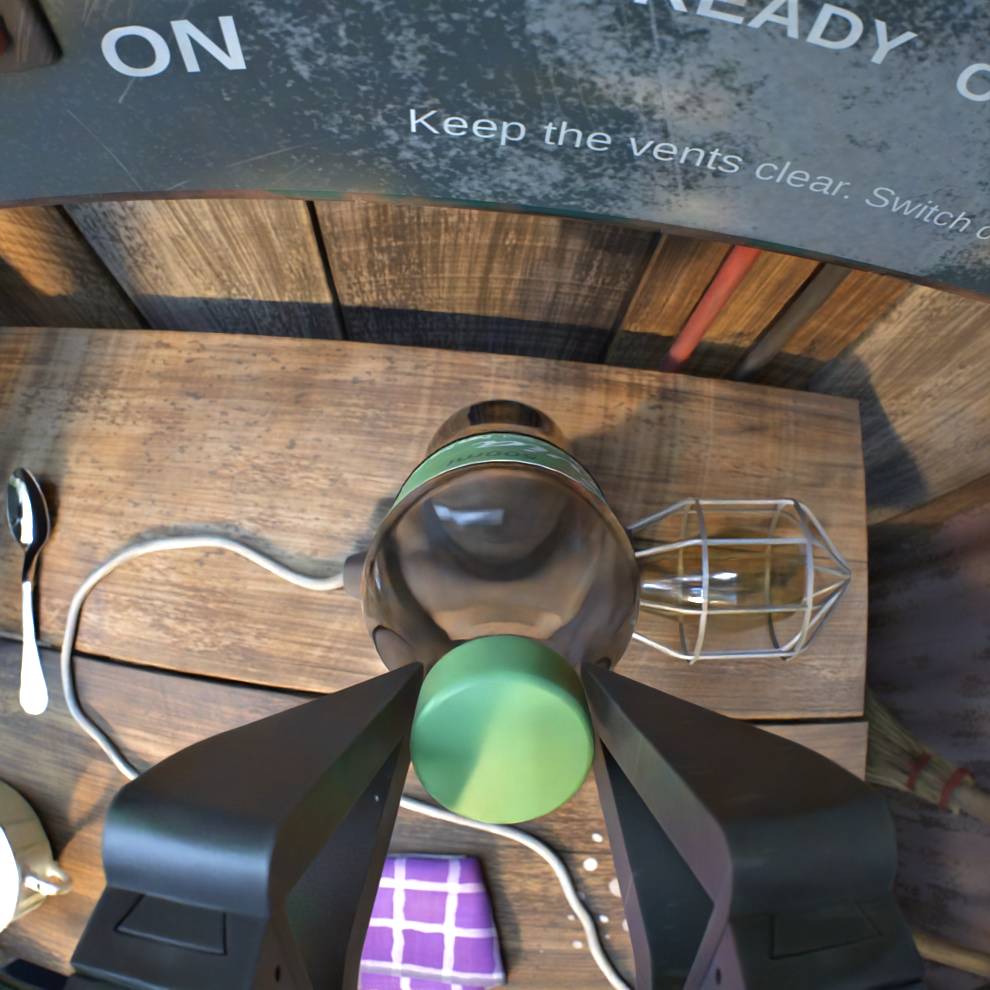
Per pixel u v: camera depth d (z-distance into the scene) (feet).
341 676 1.245
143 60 0.345
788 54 0.315
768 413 1.413
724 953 0.200
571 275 1.319
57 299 1.496
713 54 0.327
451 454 0.659
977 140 0.335
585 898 1.154
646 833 0.345
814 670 1.282
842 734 1.247
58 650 1.244
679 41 0.322
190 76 0.362
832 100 0.340
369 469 1.344
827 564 1.338
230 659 1.241
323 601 1.278
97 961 0.174
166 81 0.364
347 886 0.319
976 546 2.516
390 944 1.091
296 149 0.433
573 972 1.112
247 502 1.317
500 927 1.133
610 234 1.179
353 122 0.407
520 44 0.338
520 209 0.490
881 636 3.148
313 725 0.322
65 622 1.235
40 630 1.227
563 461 0.657
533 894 1.153
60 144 0.412
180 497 1.312
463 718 0.357
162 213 1.175
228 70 0.359
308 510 1.319
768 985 0.174
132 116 0.392
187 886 0.206
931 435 1.859
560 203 0.475
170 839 0.211
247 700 1.220
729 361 1.591
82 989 0.164
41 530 1.265
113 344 1.387
